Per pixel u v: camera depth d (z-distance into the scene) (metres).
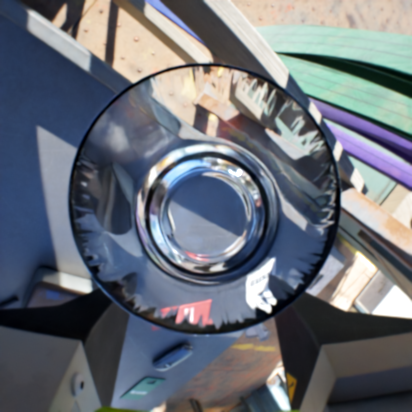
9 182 0.229
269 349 2.658
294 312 0.090
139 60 0.964
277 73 0.347
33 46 0.186
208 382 2.546
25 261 0.273
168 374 0.505
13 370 0.053
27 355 0.058
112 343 0.090
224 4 0.280
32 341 0.063
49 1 0.746
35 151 0.227
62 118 0.224
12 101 0.199
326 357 0.062
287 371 0.090
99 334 0.079
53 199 0.255
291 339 0.090
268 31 0.437
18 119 0.208
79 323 0.076
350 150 0.564
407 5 1.267
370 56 0.247
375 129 0.401
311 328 0.076
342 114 0.463
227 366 2.493
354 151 0.557
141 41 0.932
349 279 2.573
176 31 0.564
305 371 0.074
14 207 0.242
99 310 0.086
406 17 1.306
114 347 0.092
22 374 0.053
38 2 0.734
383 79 0.260
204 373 2.394
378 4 1.199
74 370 0.060
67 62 0.203
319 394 0.063
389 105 0.326
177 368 0.504
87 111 0.229
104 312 0.085
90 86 0.220
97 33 0.862
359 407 0.056
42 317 0.076
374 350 0.062
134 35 0.913
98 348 0.077
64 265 0.295
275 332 2.487
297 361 0.082
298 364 0.081
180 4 0.325
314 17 1.121
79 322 0.076
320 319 0.082
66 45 0.165
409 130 0.290
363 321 0.077
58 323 0.074
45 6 0.750
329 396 0.058
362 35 0.277
